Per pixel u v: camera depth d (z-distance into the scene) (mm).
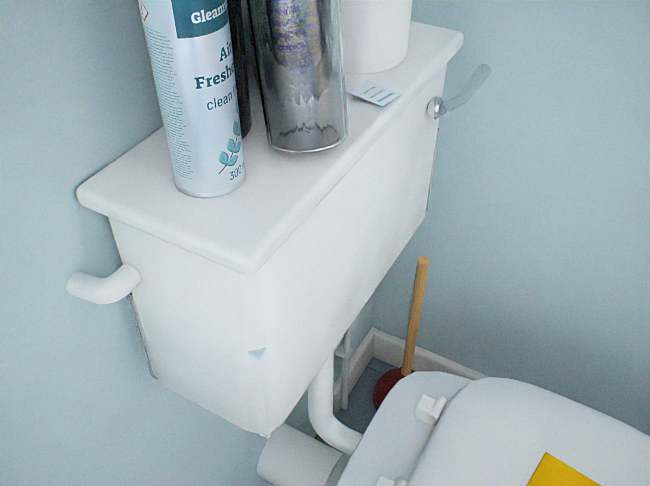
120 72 498
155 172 503
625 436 882
